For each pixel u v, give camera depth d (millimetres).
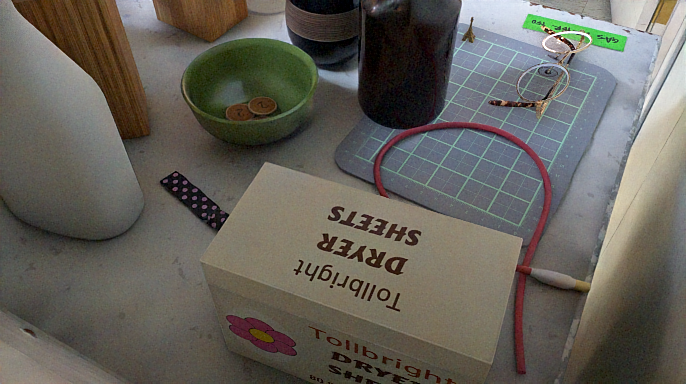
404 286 291
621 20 2068
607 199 458
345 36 527
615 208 997
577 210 451
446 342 271
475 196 456
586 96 534
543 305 397
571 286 399
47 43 343
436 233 312
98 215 409
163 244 430
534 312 394
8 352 195
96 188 392
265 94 524
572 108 523
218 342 379
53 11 405
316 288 290
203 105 498
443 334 274
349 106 530
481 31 601
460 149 490
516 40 591
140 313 393
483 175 471
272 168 343
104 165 387
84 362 338
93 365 356
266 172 341
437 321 278
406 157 484
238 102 519
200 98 497
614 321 626
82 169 376
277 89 523
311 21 516
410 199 454
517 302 393
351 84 550
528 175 471
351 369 325
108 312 394
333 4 505
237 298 316
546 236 435
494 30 607
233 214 320
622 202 938
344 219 318
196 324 388
